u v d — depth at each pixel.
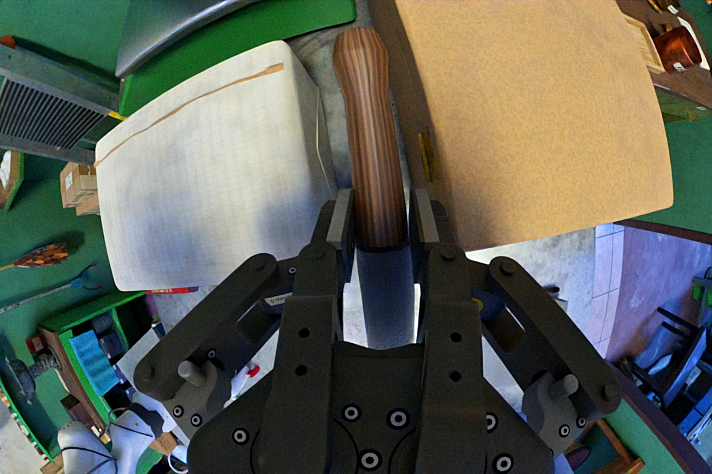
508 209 0.105
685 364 0.395
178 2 0.130
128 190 0.173
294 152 0.150
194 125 0.153
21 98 0.184
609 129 0.086
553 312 0.053
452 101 0.102
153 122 0.158
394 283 0.113
